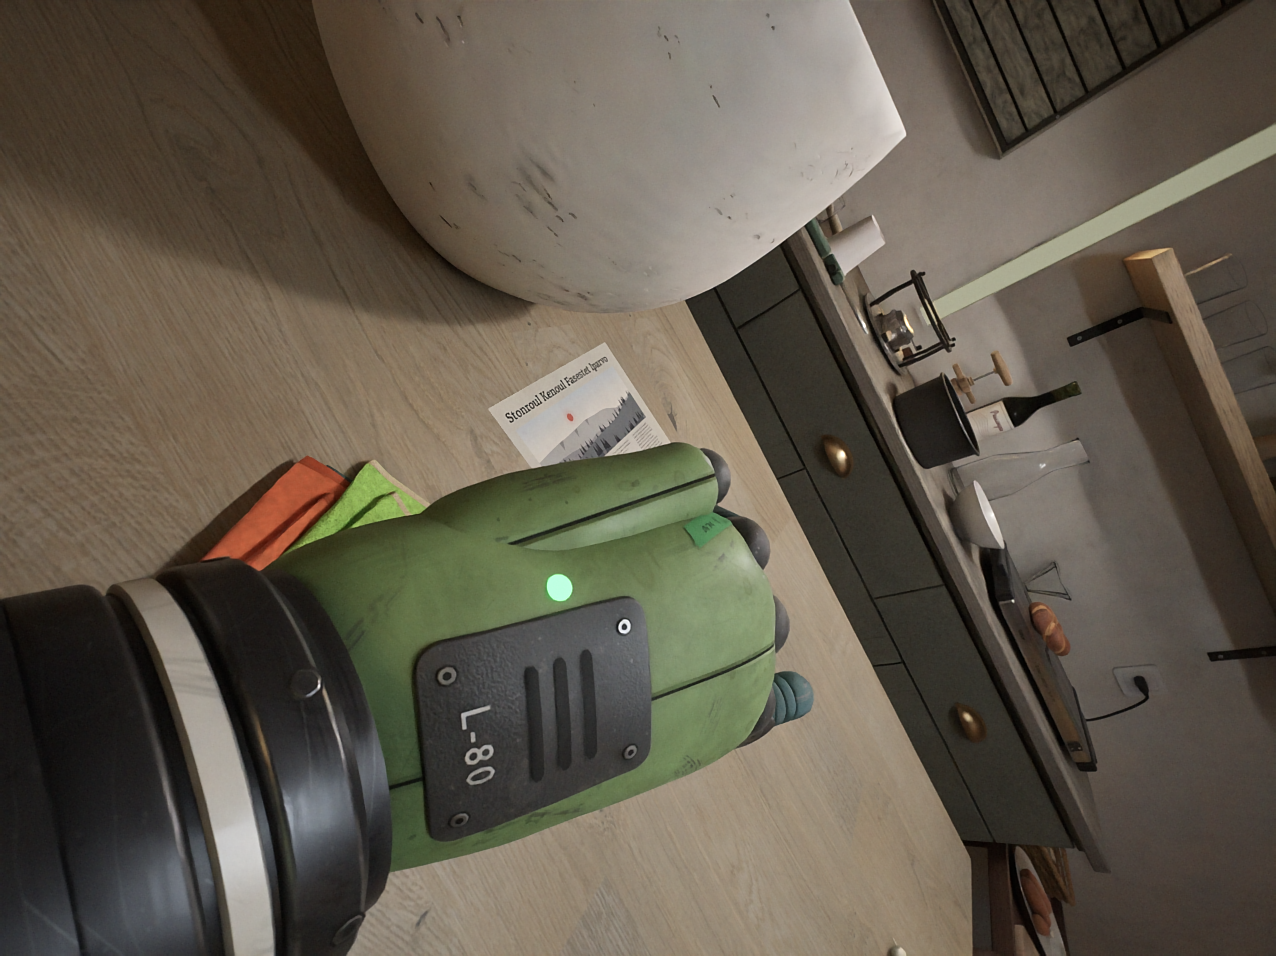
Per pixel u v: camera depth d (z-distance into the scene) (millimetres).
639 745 95
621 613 92
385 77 272
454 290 444
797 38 231
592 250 323
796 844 534
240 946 50
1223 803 1301
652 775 101
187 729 51
